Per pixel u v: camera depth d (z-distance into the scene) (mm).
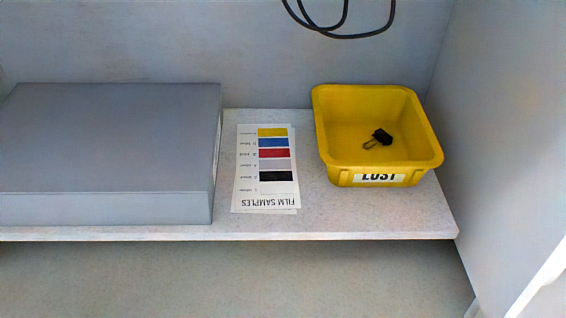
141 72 785
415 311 683
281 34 744
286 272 729
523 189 522
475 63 644
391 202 668
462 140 686
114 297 684
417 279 727
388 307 687
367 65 791
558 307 610
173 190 574
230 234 616
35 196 568
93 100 721
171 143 646
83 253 743
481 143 625
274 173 700
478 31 634
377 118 813
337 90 780
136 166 606
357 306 687
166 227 617
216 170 691
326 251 764
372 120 813
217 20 723
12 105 704
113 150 629
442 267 747
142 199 580
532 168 505
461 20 690
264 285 709
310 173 710
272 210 646
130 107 710
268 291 701
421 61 789
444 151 755
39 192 564
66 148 629
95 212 594
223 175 700
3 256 733
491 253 596
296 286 710
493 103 592
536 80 498
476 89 641
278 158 729
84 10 704
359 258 755
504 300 563
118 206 588
